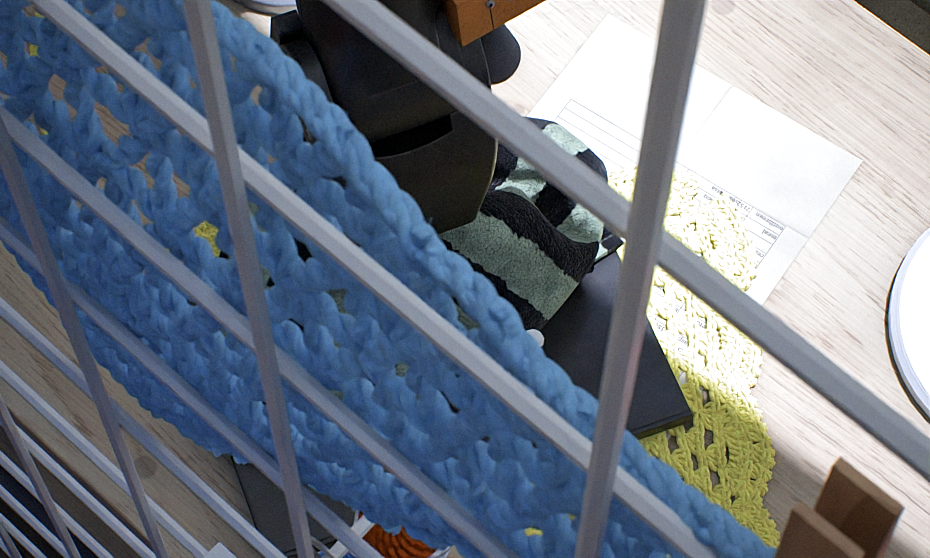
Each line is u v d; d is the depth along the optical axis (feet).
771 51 3.915
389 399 1.206
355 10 0.826
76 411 3.585
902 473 3.550
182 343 1.506
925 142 3.833
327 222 1.063
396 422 1.235
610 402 0.883
